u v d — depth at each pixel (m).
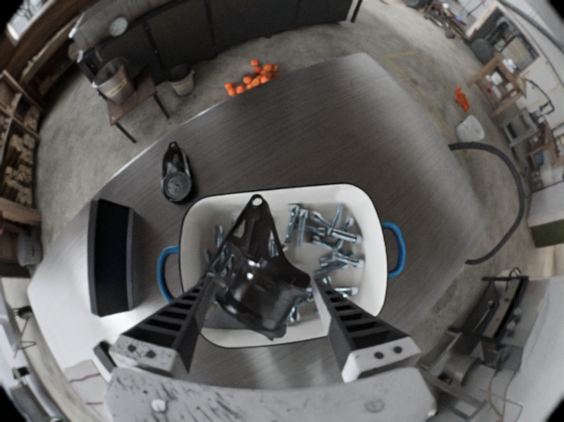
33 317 0.728
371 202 0.337
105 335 0.298
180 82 1.204
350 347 0.075
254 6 1.120
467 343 1.043
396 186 0.433
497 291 1.218
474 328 1.073
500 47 2.174
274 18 1.347
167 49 1.080
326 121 0.446
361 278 0.374
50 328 0.247
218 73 1.443
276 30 1.507
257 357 0.338
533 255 1.528
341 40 1.682
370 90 0.484
